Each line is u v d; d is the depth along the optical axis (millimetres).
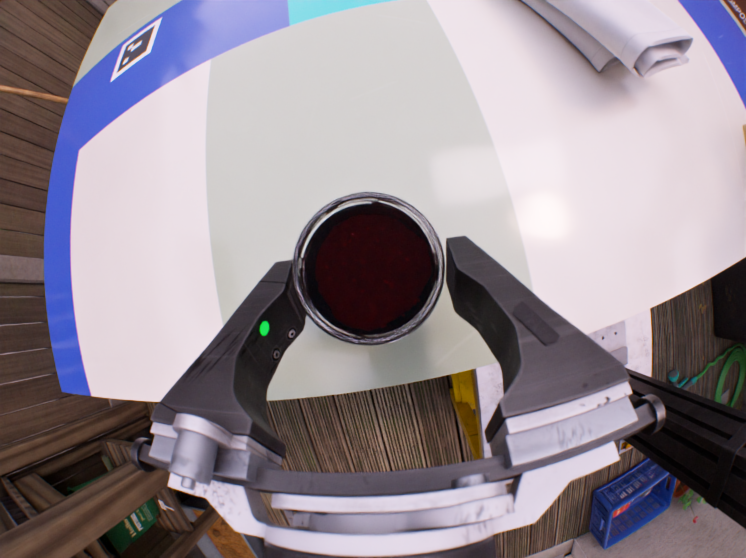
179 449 53
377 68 181
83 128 222
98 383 197
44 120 598
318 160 181
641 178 156
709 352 714
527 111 168
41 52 454
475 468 59
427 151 174
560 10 135
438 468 61
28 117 503
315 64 186
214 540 879
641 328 368
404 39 180
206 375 83
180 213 191
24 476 265
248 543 781
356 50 183
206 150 192
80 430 582
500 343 94
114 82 219
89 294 202
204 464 54
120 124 209
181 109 198
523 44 171
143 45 218
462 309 115
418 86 177
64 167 223
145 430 973
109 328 196
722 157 141
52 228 219
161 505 609
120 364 193
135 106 208
